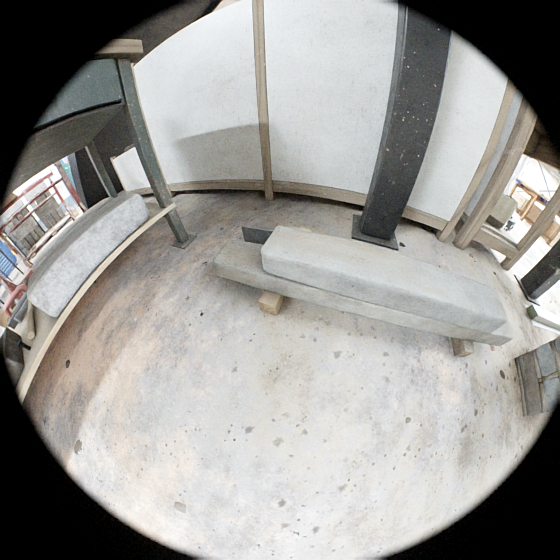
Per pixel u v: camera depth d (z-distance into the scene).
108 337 0.330
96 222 0.257
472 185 0.381
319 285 0.314
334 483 0.163
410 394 0.262
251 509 0.125
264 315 0.407
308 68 0.310
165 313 0.402
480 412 0.181
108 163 1.037
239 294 0.447
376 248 0.307
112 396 0.227
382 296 0.274
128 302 0.419
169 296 0.440
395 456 0.181
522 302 0.360
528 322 0.291
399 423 0.226
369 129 0.428
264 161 0.658
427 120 0.241
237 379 0.305
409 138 0.302
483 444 0.124
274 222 0.680
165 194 0.444
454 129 0.283
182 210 0.825
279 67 0.322
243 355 0.341
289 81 0.363
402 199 0.446
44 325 0.152
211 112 0.502
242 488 0.156
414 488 0.120
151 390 0.264
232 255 0.390
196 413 0.249
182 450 0.191
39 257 0.199
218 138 0.605
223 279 0.482
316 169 0.624
